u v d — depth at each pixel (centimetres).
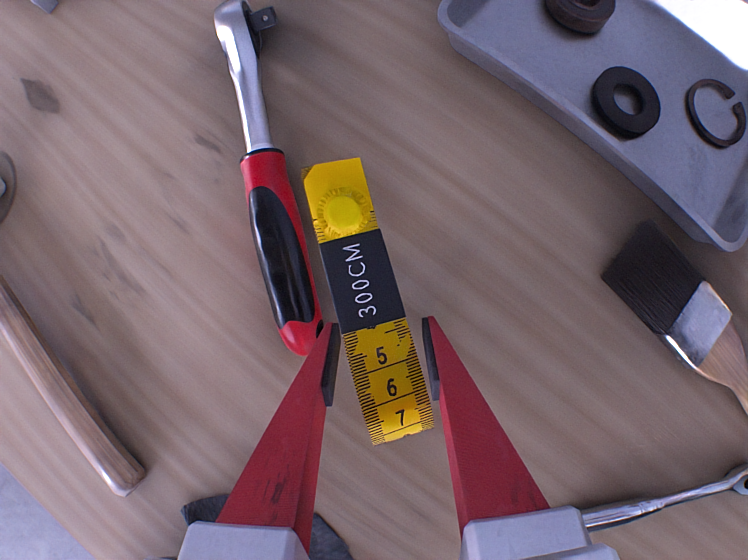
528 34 24.1
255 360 24.2
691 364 21.6
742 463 22.4
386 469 23.6
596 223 23.6
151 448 24.3
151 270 24.8
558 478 23.1
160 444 24.3
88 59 25.8
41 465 24.7
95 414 23.4
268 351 24.2
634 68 23.7
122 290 24.8
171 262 24.7
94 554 24.2
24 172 25.7
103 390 24.6
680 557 22.3
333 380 11.3
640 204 23.5
